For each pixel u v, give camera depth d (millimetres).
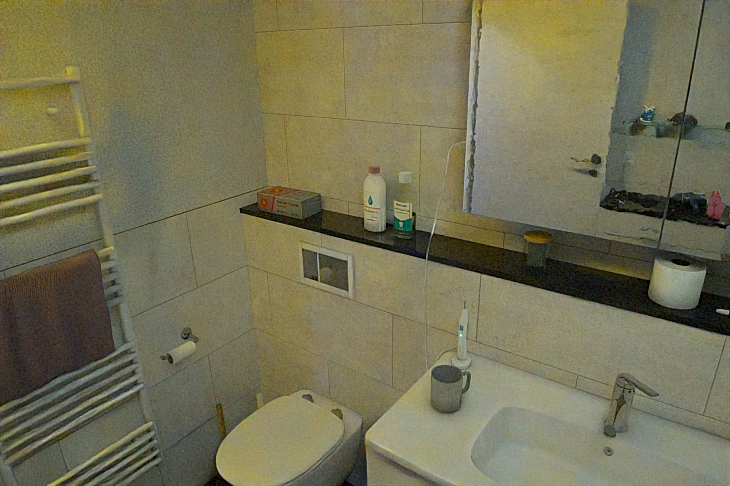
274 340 2131
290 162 1977
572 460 1250
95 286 1475
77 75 1331
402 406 1309
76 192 1469
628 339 1235
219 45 1767
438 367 1312
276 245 1931
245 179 1993
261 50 1888
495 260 1457
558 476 1238
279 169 2027
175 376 1893
